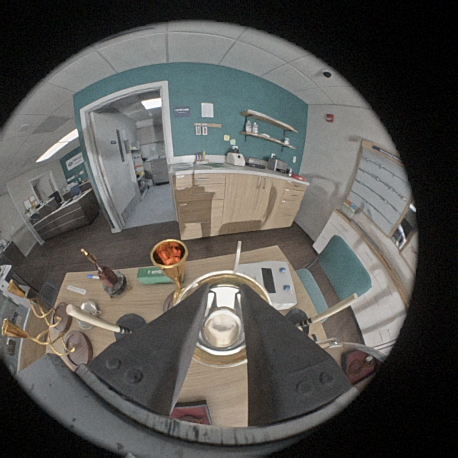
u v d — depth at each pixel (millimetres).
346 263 325
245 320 57
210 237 1647
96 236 1831
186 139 1107
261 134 997
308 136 875
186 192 1077
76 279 373
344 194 704
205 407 95
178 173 910
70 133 997
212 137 1115
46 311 482
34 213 1254
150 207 2426
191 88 596
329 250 475
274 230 1722
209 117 913
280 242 1518
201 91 635
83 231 2019
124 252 1510
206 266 427
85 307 287
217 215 1315
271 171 1153
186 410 94
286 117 774
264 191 1154
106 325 165
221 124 986
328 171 848
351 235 591
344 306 89
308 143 959
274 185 1103
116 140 1336
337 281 390
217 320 83
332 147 574
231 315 65
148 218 2100
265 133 1040
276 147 1182
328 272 484
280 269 320
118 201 1721
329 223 924
